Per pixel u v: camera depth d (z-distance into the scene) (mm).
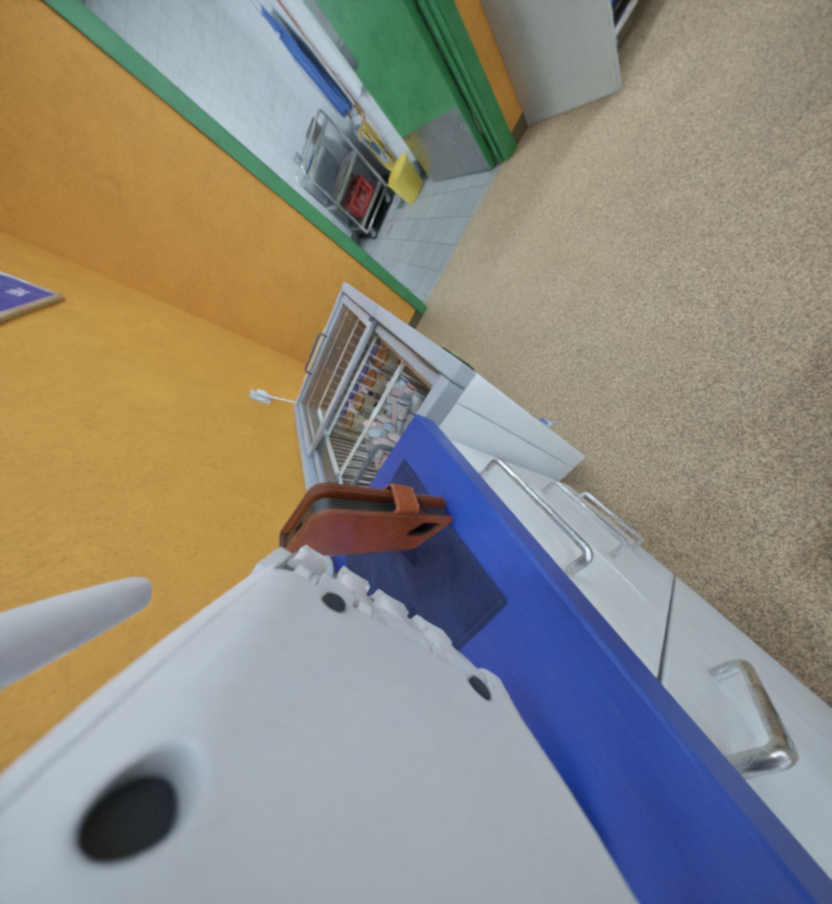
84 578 421
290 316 1656
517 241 1425
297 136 2933
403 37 1313
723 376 734
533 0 1064
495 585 221
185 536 554
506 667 201
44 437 549
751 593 628
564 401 1059
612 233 1045
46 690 327
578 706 164
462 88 1395
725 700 242
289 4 1714
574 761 160
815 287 644
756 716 254
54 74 897
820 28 723
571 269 1149
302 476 914
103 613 59
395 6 1206
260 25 2173
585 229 1136
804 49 739
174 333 1182
